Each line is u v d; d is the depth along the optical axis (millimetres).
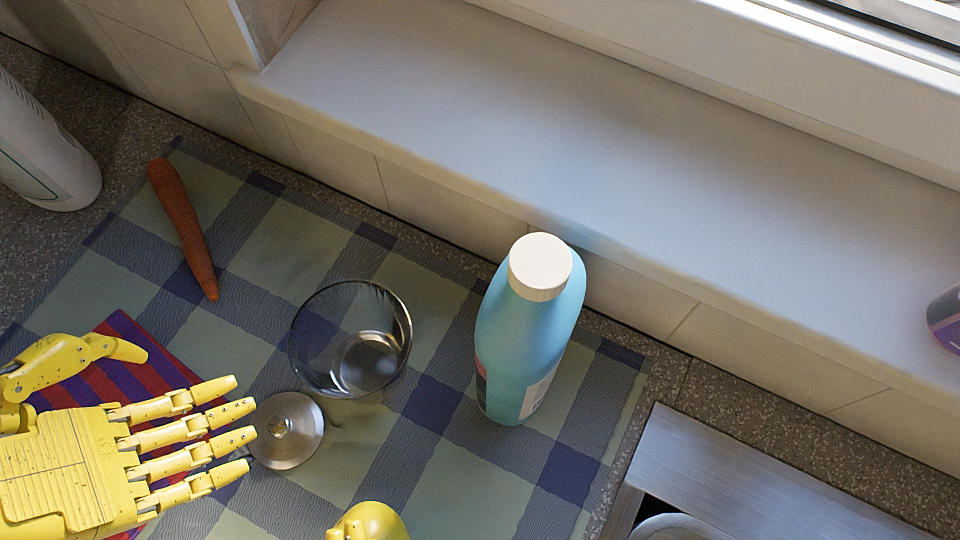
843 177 477
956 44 394
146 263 617
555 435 552
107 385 563
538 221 476
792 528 520
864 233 458
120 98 700
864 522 523
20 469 325
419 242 629
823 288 440
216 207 643
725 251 451
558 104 504
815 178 477
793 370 513
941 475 541
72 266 615
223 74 550
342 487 533
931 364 418
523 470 540
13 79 542
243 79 514
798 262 448
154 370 568
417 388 568
